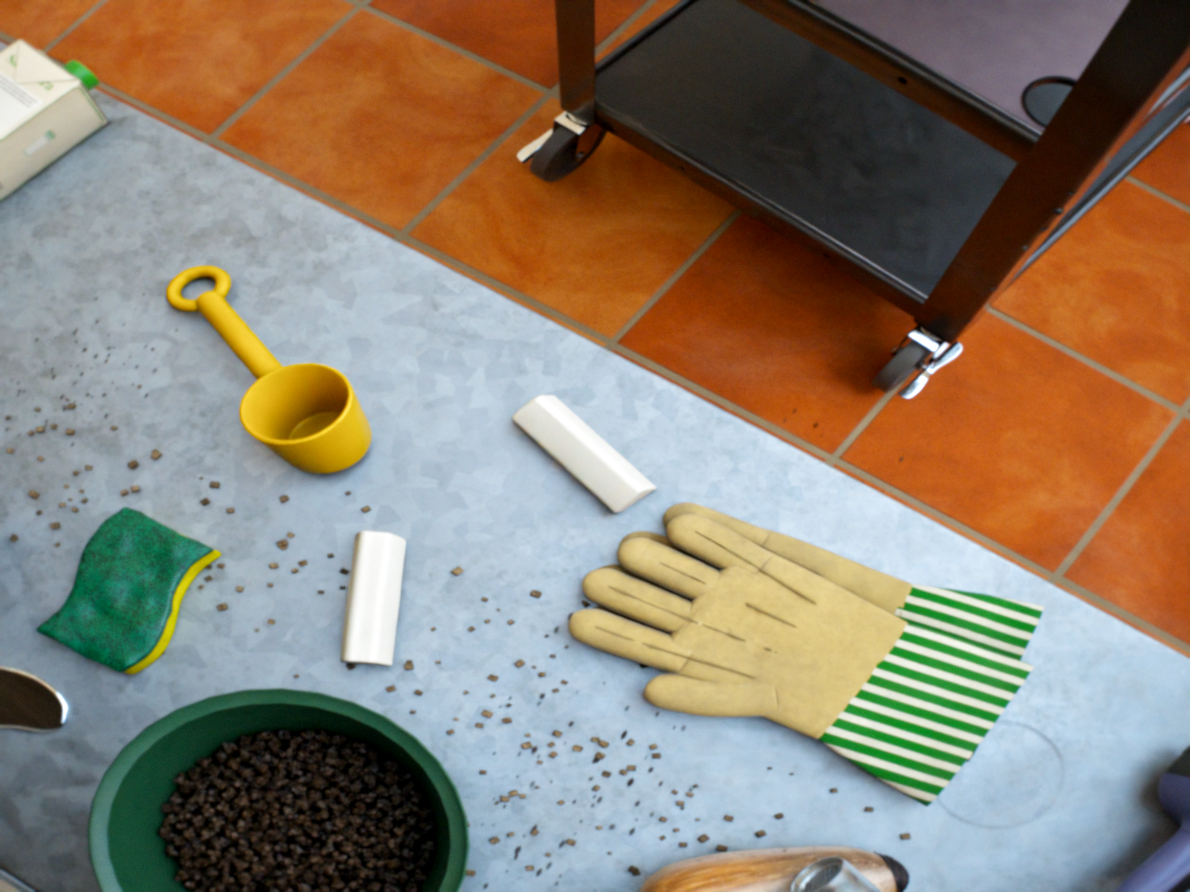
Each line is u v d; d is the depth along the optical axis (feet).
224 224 3.276
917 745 2.877
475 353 3.199
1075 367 6.178
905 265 5.603
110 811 2.613
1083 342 6.210
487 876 2.903
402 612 3.046
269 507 3.102
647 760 2.971
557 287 6.243
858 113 5.782
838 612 2.960
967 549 3.096
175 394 3.167
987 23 4.149
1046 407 6.129
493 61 6.541
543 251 6.287
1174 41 3.209
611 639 2.935
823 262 6.290
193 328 3.208
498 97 6.491
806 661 2.917
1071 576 5.940
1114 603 5.912
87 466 3.112
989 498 6.021
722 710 2.897
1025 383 6.156
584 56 5.339
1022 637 2.996
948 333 5.590
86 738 2.964
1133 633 3.051
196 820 2.772
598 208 6.345
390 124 6.450
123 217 3.279
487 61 6.545
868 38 4.096
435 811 2.745
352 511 3.102
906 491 6.025
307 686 3.002
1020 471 6.053
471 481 3.123
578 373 3.189
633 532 3.058
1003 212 4.485
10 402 3.158
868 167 5.716
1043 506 6.014
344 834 2.760
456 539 3.089
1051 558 5.956
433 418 3.159
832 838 2.932
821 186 5.690
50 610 3.036
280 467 3.126
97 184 3.302
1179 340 6.221
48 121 3.159
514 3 6.629
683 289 6.247
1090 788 2.962
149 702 2.987
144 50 6.550
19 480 3.111
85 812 2.923
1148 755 2.981
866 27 4.136
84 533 3.081
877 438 6.083
